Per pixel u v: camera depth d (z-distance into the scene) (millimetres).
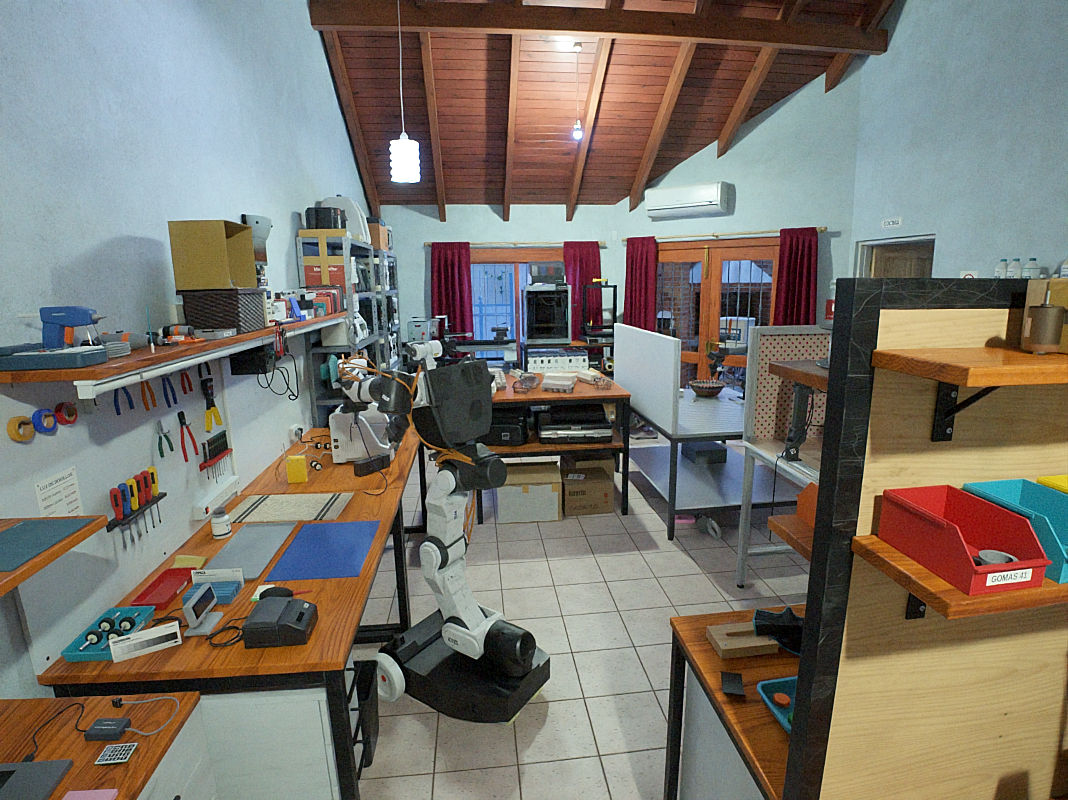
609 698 2281
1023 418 748
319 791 1530
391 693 2225
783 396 2949
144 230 1857
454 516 2241
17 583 880
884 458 732
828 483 746
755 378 2867
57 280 1441
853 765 835
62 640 1374
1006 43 3383
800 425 2519
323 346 3726
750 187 5527
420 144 5424
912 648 802
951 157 3887
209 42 2343
